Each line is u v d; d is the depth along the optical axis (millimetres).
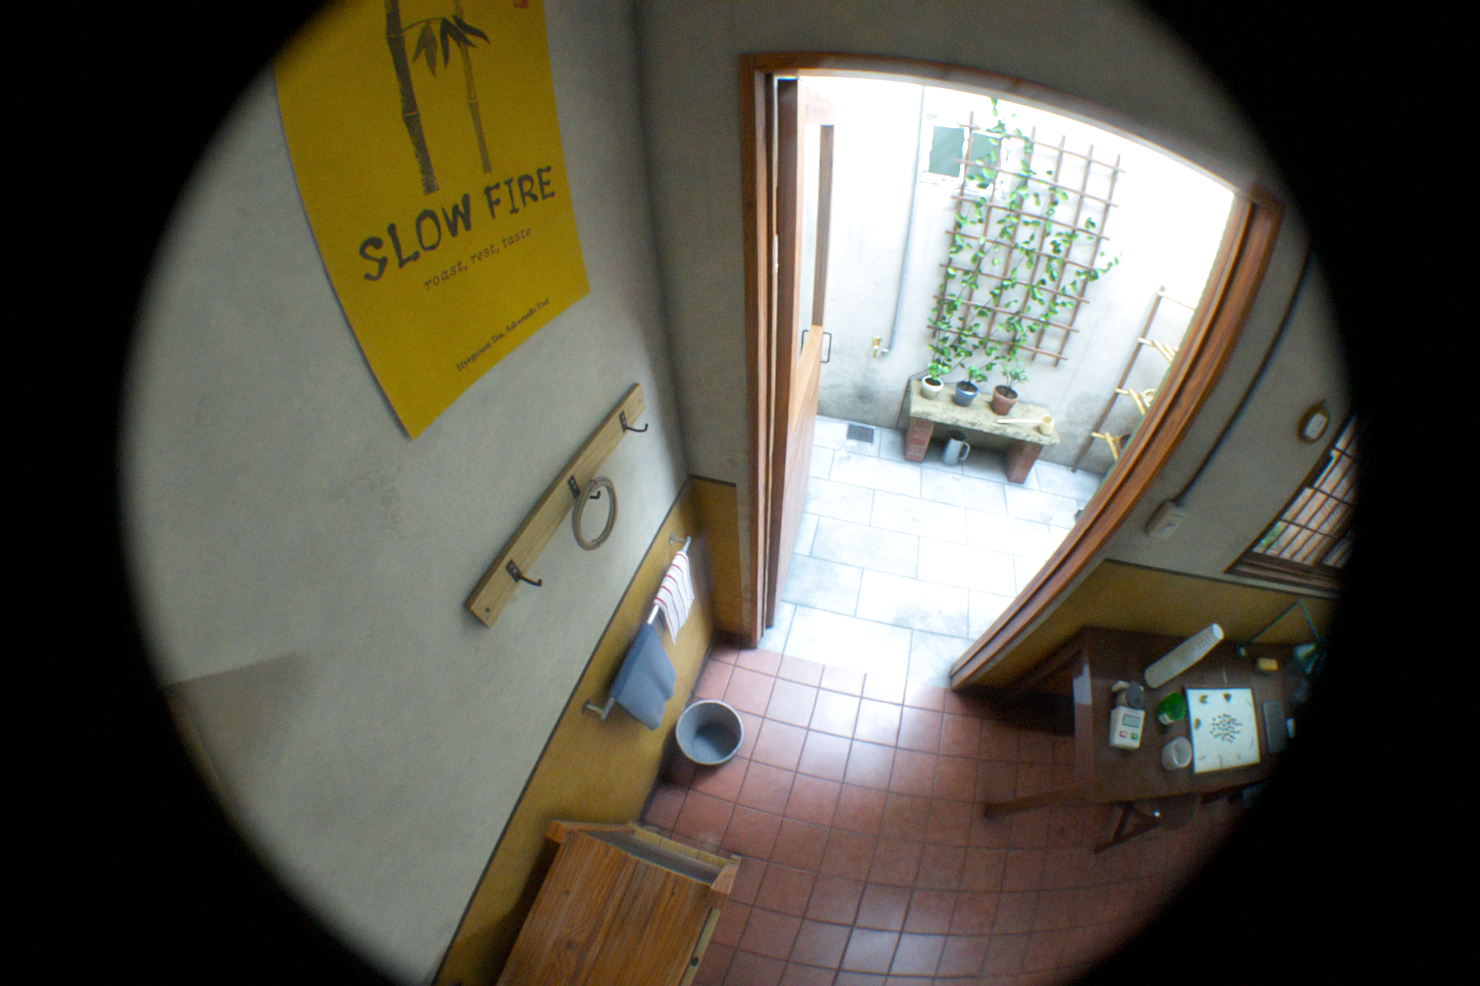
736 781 1506
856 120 1769
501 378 492
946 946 885
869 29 414
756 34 463
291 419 243
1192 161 324
